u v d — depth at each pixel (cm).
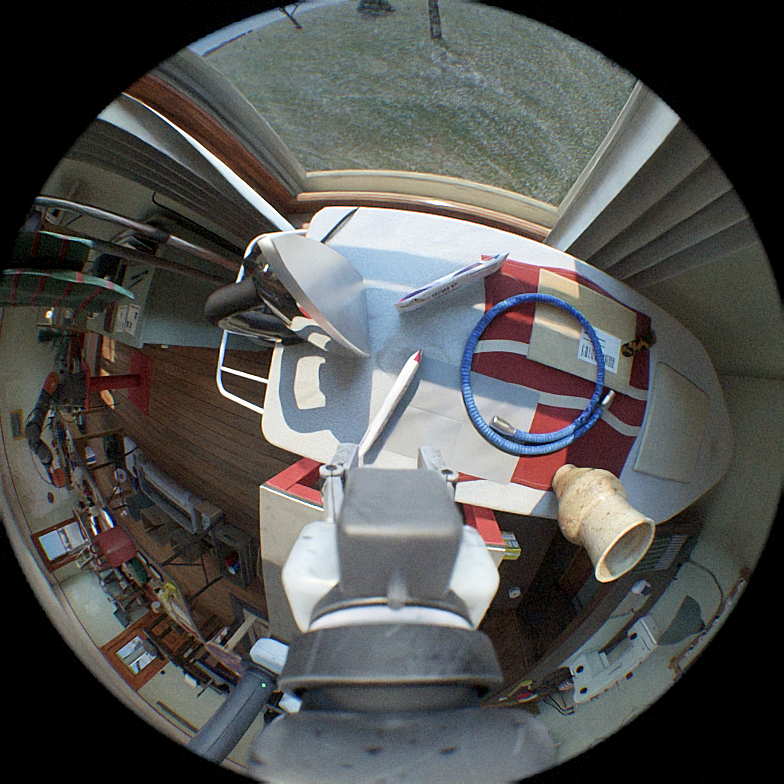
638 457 27.2
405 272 31.7
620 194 16.2
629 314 25.9
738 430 24.2
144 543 193.0
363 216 31.8
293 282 14.1
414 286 31.7
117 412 174.1
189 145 18.0
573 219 26.7
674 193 7.9
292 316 18.0
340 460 13.5
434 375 32.2
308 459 52.6
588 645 40.9
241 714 9.7
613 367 27.3
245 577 137.7
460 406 31.9
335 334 21.2
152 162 16.4
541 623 64.9
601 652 39.6
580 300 27.4
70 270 11.0
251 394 136.0
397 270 31.8
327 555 5.6
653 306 24.9
